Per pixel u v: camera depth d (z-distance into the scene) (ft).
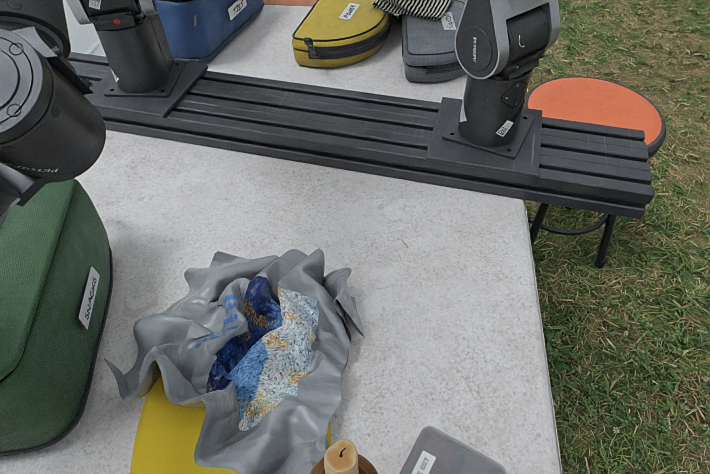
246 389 1.428
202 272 1.648
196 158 2.196
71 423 1.371
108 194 2.054
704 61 7.269
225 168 2.149
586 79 4.263
